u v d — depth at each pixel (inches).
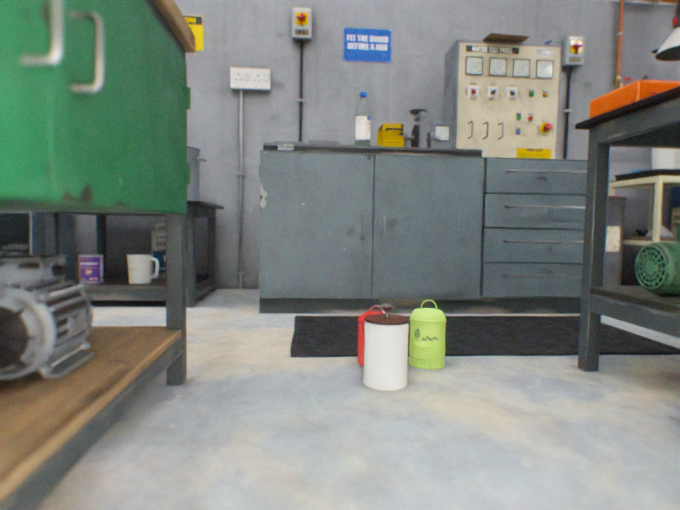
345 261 79.71
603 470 29.58
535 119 98.86
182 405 38.96
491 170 80.76
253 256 109.45
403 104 110.18
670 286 42.13
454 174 80.34
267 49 106.80
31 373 30.15
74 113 21.54
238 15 105.80
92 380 29.02
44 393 26.70
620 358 55.48
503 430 35.18
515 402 40.89
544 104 98.83
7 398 25.86
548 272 82.78
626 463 30.52
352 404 39.80
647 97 40.19
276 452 31.20
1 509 17.30
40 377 29.21
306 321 72.68
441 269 81.20
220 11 105.42
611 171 115.52
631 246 117.18
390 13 108.62
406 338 44.18
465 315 81.01
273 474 28.45
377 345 43.38
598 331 49.84
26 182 17.86
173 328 43.35
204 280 93.70
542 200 81.87
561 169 81.81
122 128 27.33
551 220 82.23
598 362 50.09
